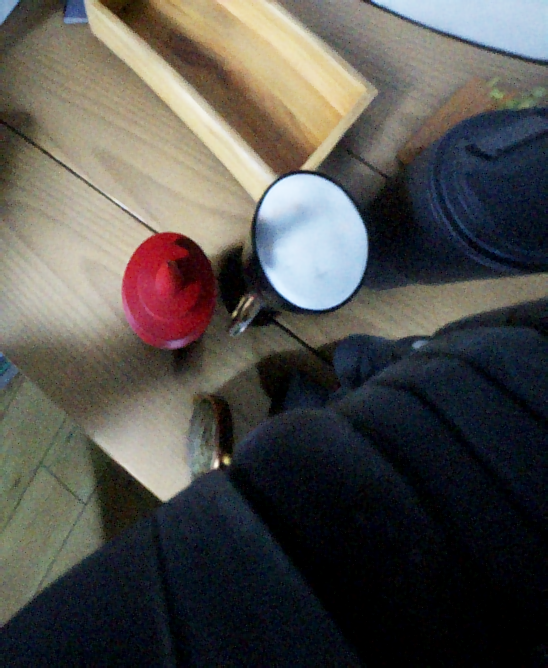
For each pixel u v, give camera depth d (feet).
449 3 1.163
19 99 1.346
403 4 1.237
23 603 3.195
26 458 3.494
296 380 0.899
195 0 1.304
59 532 3.300
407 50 1.191
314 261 0.598
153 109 1.261
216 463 0.789
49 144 1.284
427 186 0.659
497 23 1.140
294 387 0.888
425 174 0.668
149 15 1.314
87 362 1.105
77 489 3.372
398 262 0.804
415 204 0.693
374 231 0.865
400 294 1.022
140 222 1.184
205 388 1.046
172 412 1.043
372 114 1.156
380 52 1.203
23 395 3.635
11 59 1.397
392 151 1.120
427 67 1.167
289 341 1.041
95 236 1.187
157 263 0.547
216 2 1.291
